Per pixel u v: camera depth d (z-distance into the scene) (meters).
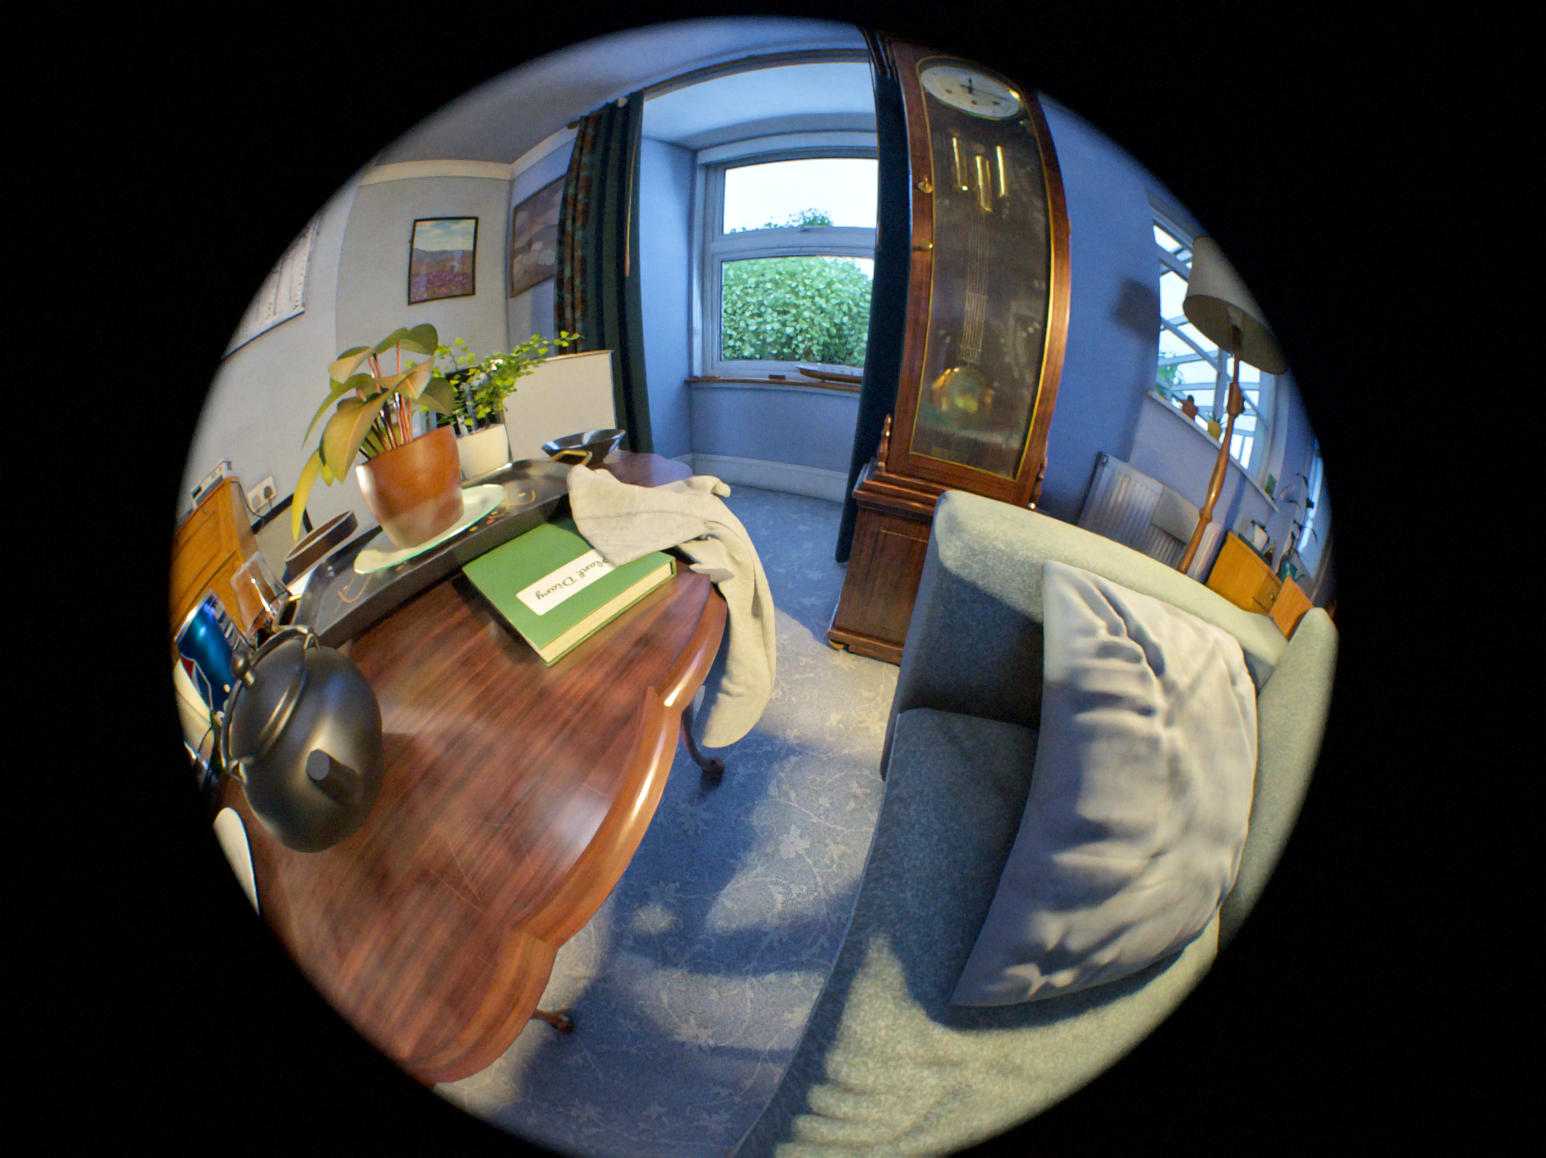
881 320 0.851
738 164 0.992
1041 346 0.474
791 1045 0.253
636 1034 0.251
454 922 0.055
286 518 0.530
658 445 2.049
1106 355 0.589
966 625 0.321
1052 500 1.010
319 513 0.628
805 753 0.773
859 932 0.199
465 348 0.264
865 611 0.945
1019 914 0.123
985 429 0.758
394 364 0.847
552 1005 0.259
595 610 0.178
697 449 2.258
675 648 0.177
